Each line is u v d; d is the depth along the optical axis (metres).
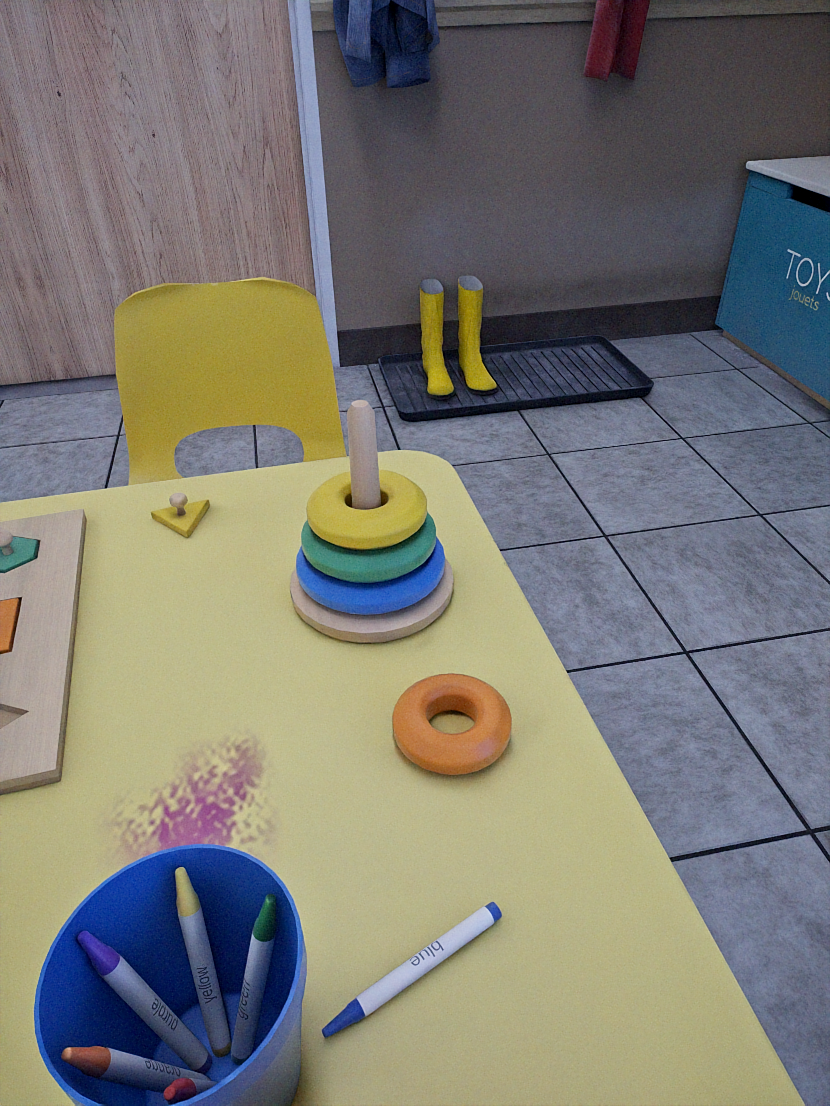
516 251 2.015
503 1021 0.316
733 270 2.100
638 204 2.003
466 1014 0.318
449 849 0.379
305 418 1.044
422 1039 0.311
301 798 0.405
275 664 0.486
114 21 1.632
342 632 0.493
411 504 0.482
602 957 0.336
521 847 0.379
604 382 1.960
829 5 1.799
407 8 1.486
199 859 0.279
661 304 2.183
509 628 0.508
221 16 1.662
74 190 1.805
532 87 1.792
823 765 1.012
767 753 1.029
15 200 1.795
